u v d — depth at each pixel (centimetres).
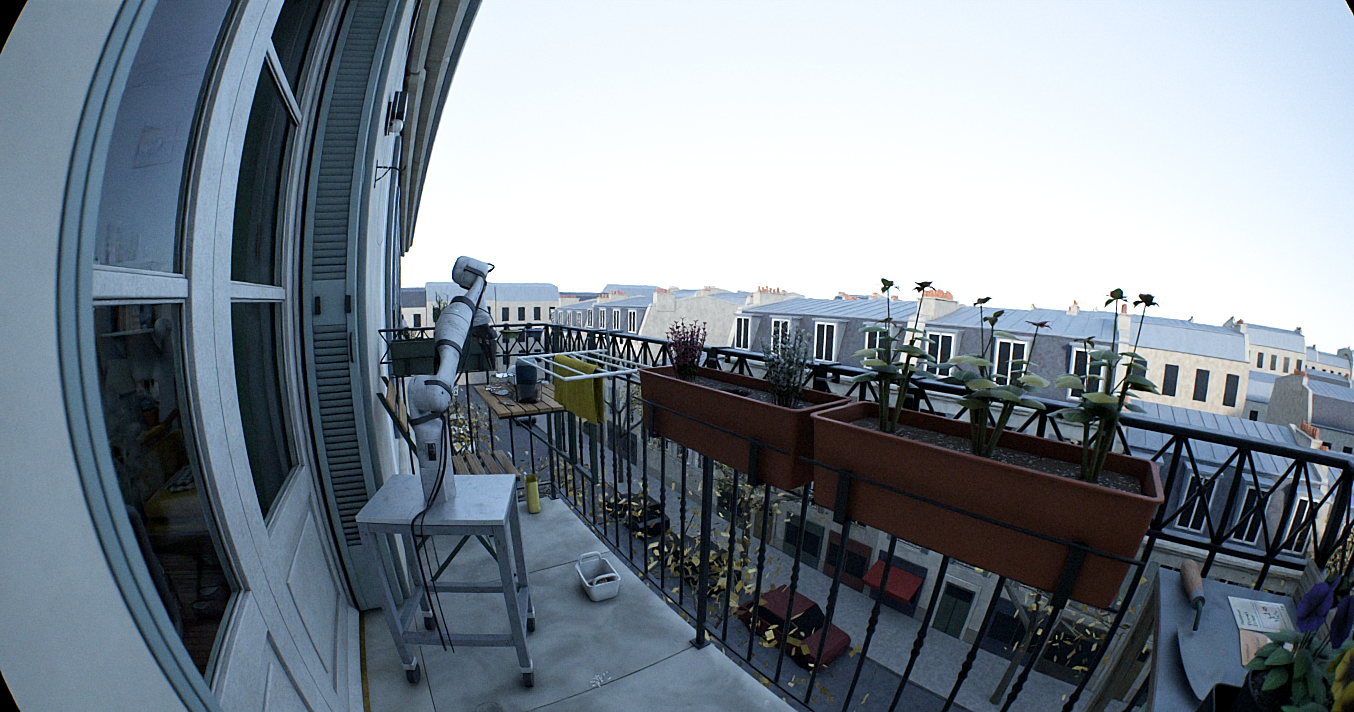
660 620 140.8
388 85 116.4
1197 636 18.7
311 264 101.2
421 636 93.9
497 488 112.7
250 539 51.2
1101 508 31.8
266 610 48.5
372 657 98.6
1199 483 30.6
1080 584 33.0
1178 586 27.7
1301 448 15.8
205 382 42.9
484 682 101.5
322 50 85.0
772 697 103.8
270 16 41.9
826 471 64.4
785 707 99.5
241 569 44.5
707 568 124.3
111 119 5.0
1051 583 36.2
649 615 143.4
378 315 177.5
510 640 100.2
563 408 158.1
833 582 85.4
